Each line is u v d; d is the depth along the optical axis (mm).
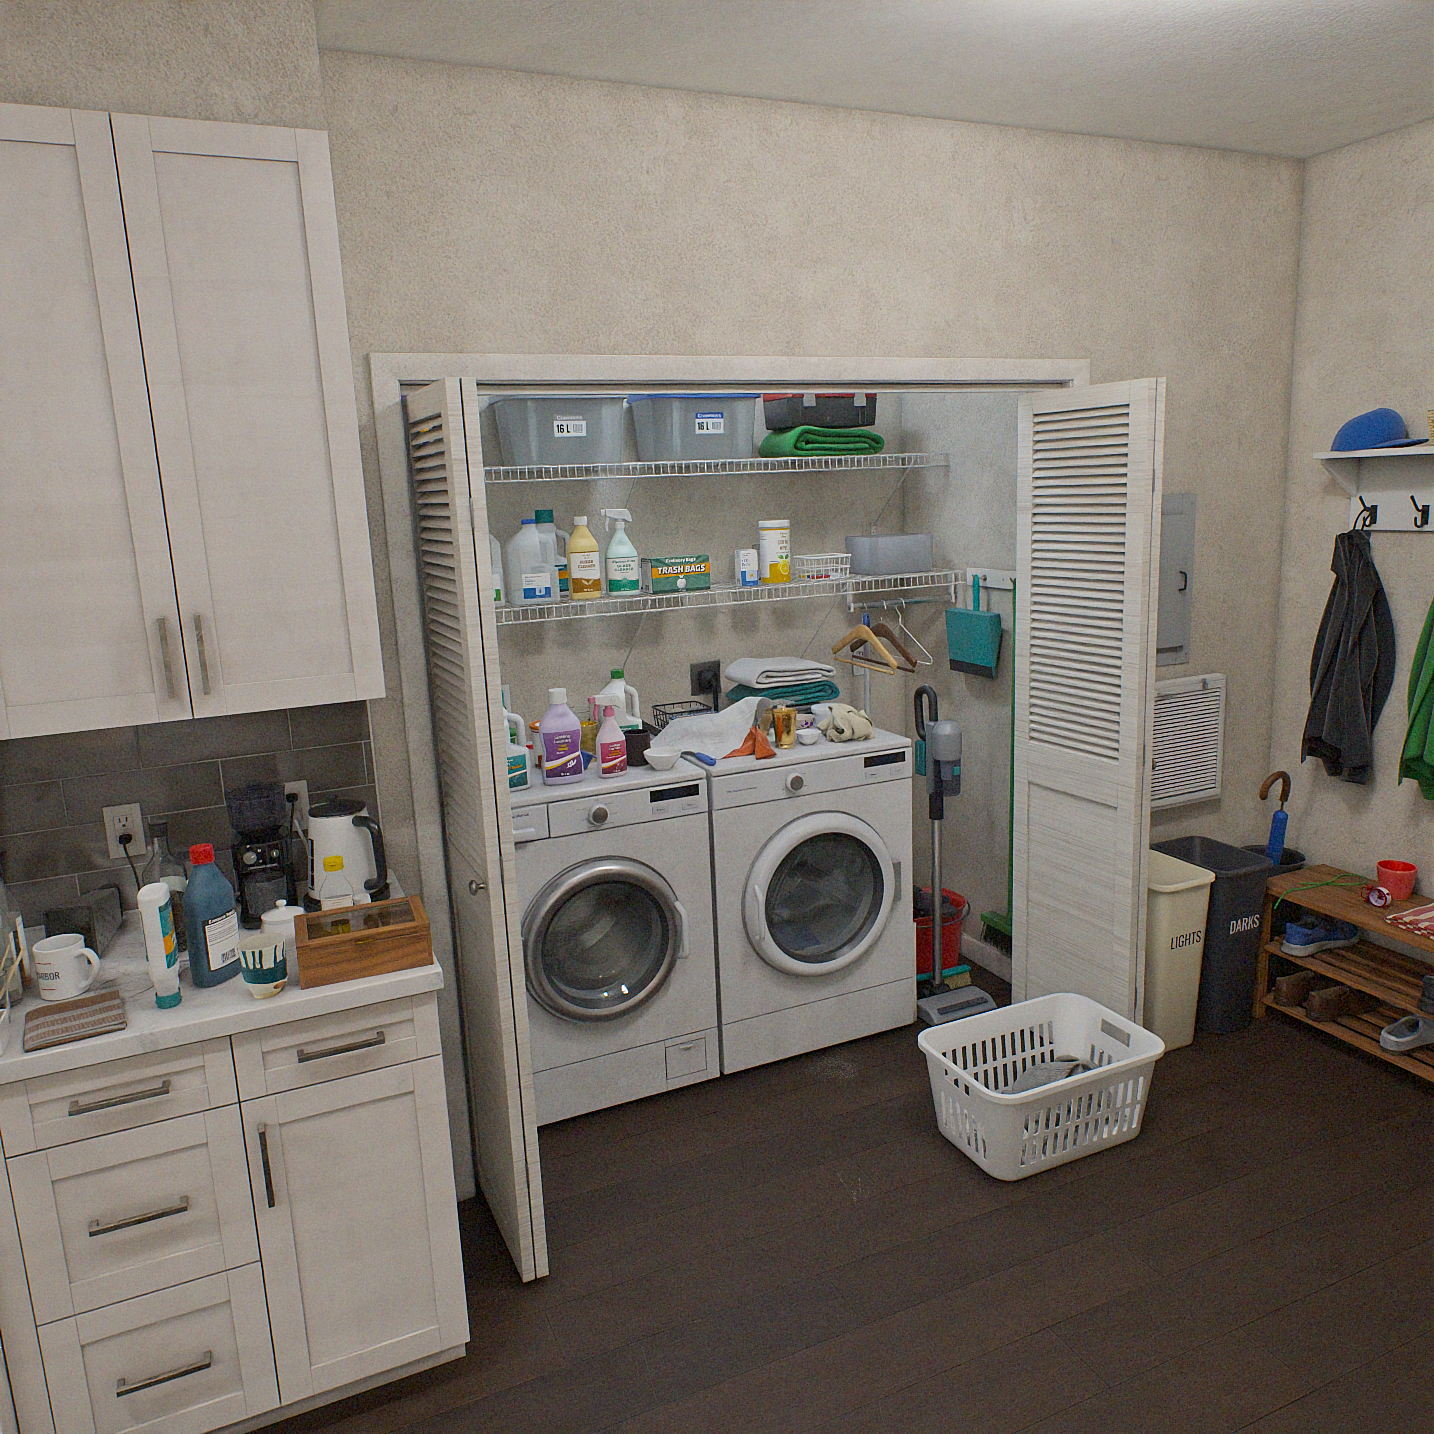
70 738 2319
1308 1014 3437
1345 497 3480
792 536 4043
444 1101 2123
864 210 2878
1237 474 3570
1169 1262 2522
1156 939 3332
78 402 1953
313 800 2542
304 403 2103
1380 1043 3246
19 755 2286
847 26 2305
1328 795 3659
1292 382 3601
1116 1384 2193
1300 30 2433
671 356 2714
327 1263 2085
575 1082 3159
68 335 1931
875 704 4311
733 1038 3355
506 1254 2642
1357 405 3409
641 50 2385
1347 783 3591
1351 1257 2515
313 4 2101
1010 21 2316
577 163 2561
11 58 1852
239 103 1997
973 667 3812
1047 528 3220
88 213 1910
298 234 2053
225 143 1976
